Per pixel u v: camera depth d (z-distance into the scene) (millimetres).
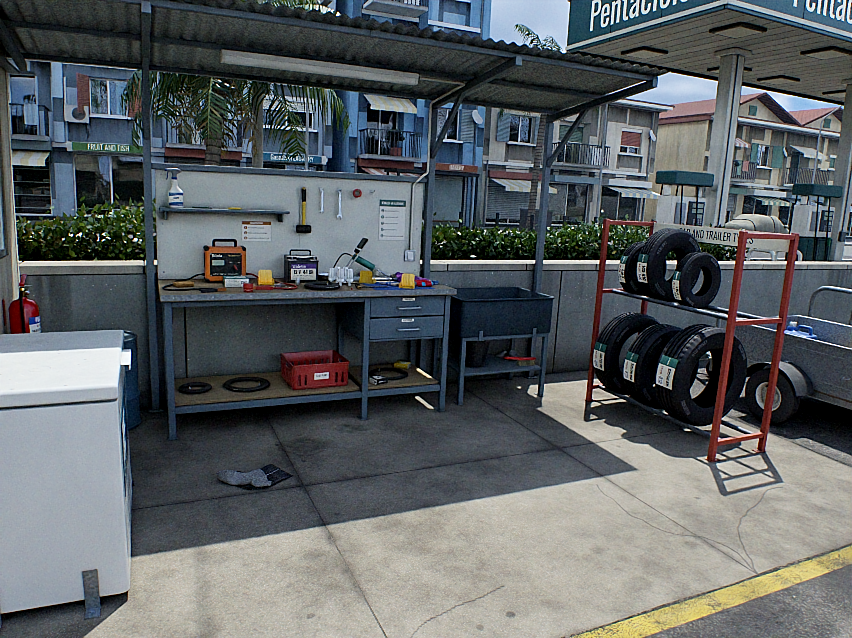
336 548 2719
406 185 4719
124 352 2594
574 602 2419
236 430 3983
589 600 2434
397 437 4004
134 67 3762
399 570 2581
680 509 3206
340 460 3619
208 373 4419
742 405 4975
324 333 4714
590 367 4864
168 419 3754
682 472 3660
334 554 2673
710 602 2441
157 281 4163
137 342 4185
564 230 6218
